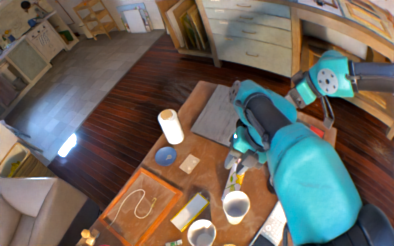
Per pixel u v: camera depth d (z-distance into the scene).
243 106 0.295
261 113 0.245
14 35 3.782
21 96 3.988
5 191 1.425
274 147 0.182
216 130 0.723
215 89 0.849
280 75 1.392
